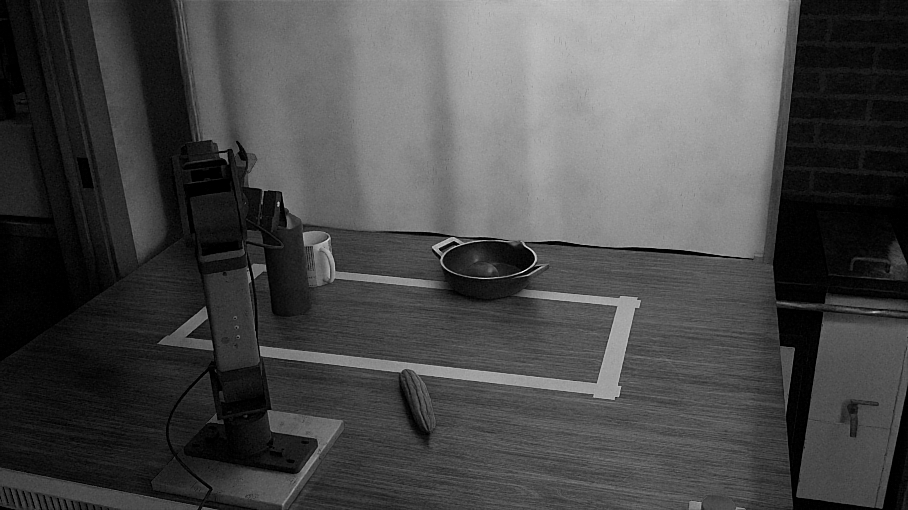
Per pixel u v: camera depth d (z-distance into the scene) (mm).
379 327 1669
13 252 2402
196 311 1766
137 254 2378
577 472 1237
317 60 2004
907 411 2140
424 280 1855
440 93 1952
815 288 1974
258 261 1989
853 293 1952
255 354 1221
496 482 1225
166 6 2407
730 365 1484
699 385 1431
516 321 1667
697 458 1253
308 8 1962
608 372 1481
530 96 1891
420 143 2024
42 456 1324
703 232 1907
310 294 1817
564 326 1640
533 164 1950
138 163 2350
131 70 2288
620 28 1781
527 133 1925
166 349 1623
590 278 1829
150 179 2406
